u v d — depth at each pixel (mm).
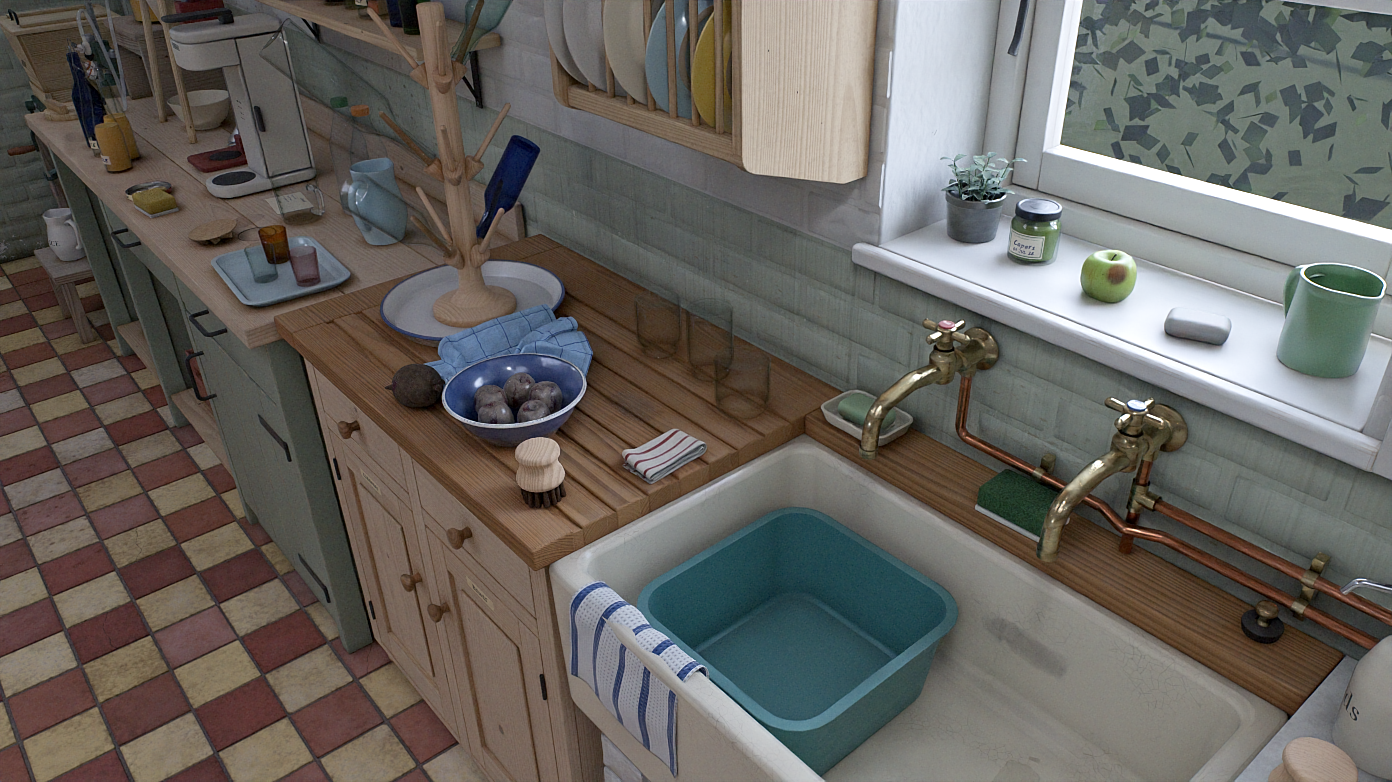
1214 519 1206
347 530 2182
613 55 1367
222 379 2433
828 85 1311
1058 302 1297
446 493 1598
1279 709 1113
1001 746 1342
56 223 3659
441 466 1475
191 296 2373
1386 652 959
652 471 1422
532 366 1618
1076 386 1287
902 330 1487
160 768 2141
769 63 1232
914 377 1294
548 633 1467
